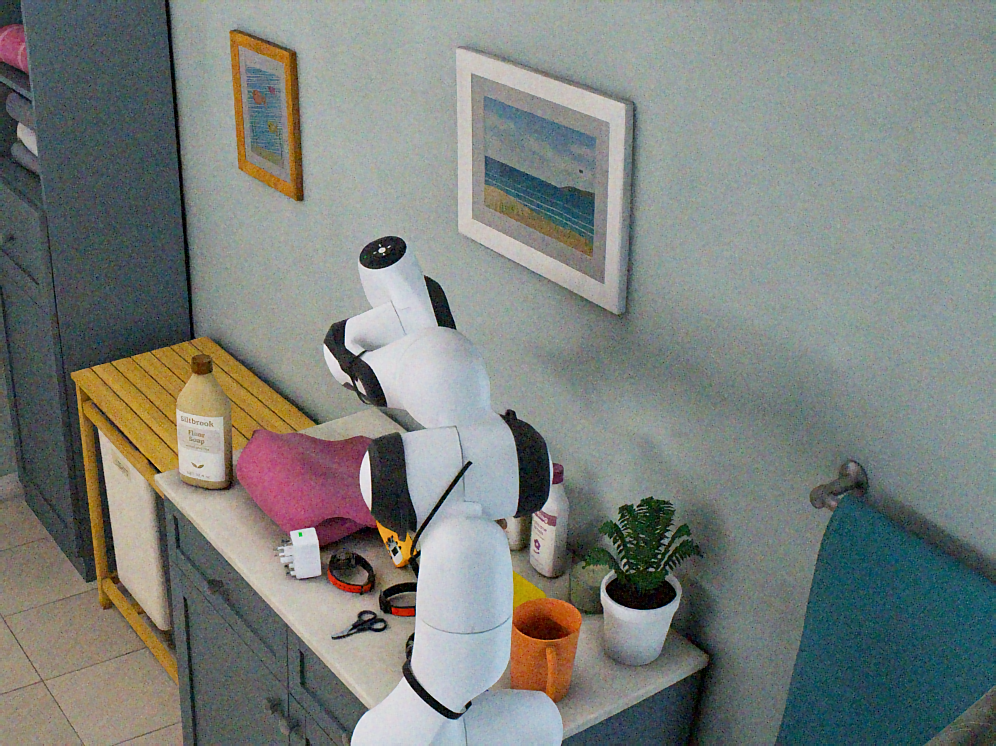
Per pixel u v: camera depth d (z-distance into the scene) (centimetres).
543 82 211.9
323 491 242.2
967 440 146.3
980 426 143.9
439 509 151.6
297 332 316.3
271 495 246.0
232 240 338.2
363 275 195.1
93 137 344.5
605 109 199.4
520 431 153.8
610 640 201.5
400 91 255.0
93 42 336.9
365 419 282.2
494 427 154.7
